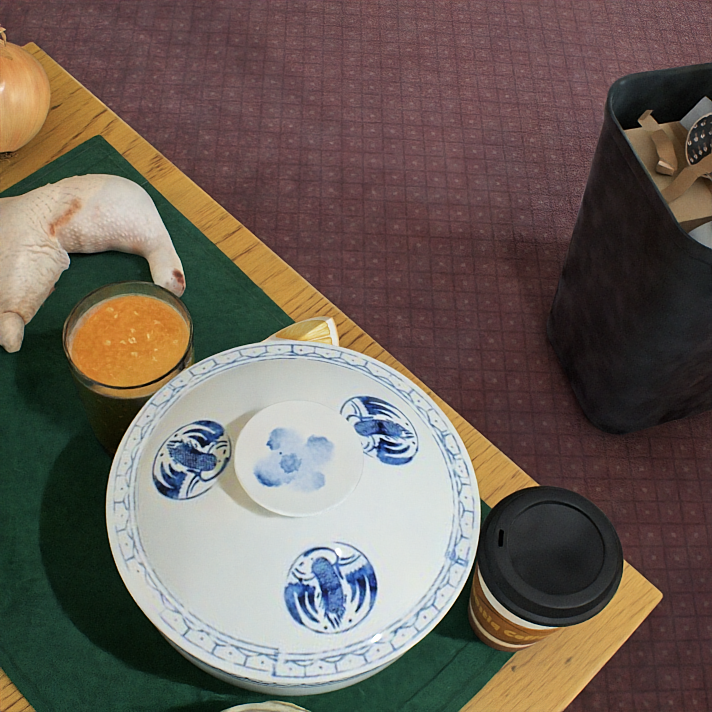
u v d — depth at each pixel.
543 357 1.708
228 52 1.998
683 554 1.553
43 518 0.715
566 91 2.024
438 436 0.646
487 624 0.660
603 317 1.488
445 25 2.089
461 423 0.784
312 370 0.647
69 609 0.684
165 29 2.018
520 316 1.745
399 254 1.787
